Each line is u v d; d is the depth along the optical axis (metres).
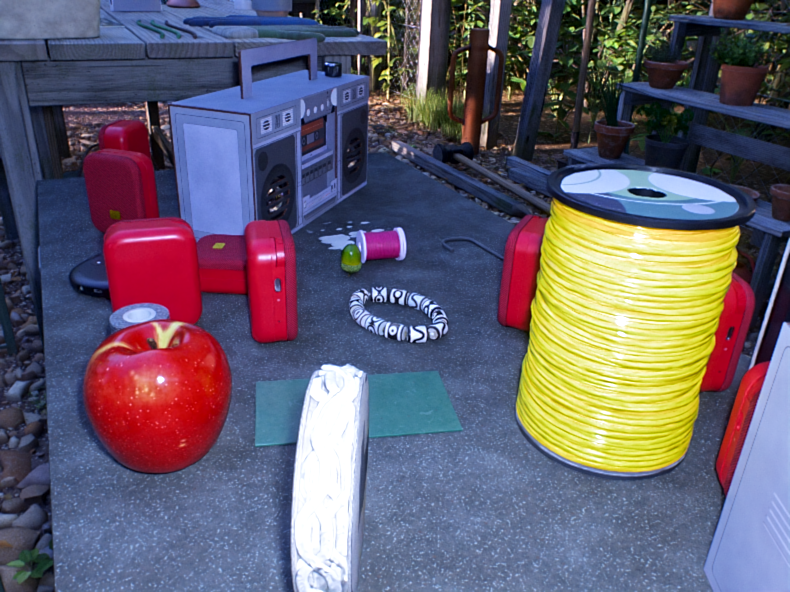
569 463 0.403
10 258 2.139
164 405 0.348
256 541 0.345
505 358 0.517
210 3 1.730
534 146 3.379
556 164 3.401
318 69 1.096
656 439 0.388
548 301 0.390
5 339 1.601
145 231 0.493
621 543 0.353
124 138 0.779
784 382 0.276
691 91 2.242
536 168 3.102
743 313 0.446
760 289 1.790
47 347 0.506
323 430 0.269
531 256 0.515
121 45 0.902
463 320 0.571
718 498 0.387
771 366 0.287
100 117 3.940
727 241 0.348
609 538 0.356
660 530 0.363
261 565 0.331
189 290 0.519
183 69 1.007
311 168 0.758
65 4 0.888
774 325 0.433
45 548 1.086
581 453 0.397
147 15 1.310
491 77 3.497
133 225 0.502
